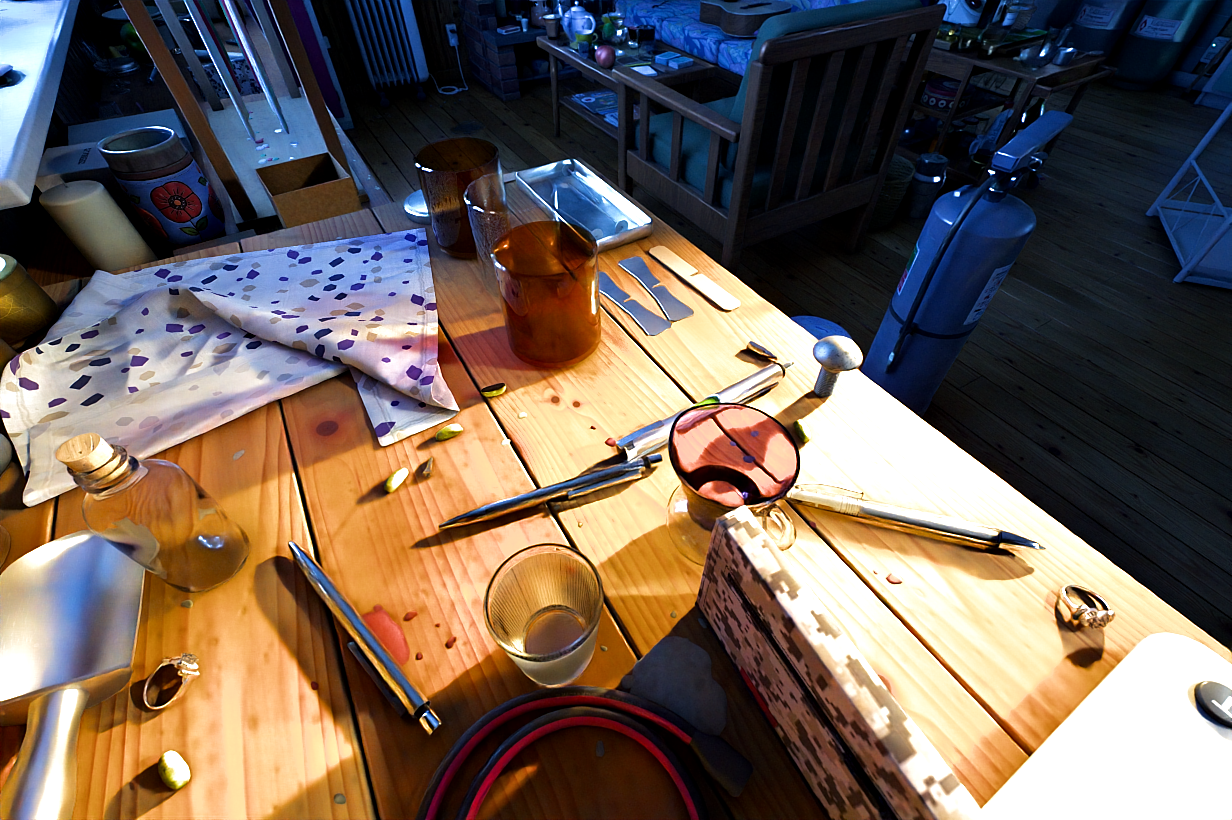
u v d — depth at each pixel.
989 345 1.784
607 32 2.575
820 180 1.884
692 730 0.235
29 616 0.267
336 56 3.196
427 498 0.329
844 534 0.311
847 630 0.275
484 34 3.187
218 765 0.238
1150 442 1.508
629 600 0.286
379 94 3.213
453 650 0.269
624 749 0.240
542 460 0.348
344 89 3.301
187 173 0.643
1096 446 1.499
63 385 0.394
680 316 0.447
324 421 0.371
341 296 0.466
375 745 0.242
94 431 0.363
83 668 0.263
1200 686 0.239
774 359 0.410
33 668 0.255
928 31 1.616
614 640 0.272
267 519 0.320
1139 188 2.511
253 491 0.333
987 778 0.233
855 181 1.882
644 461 0.338
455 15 3.370
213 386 0.391
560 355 0.416
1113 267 2.083
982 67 2.251
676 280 0.483
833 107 1.720
